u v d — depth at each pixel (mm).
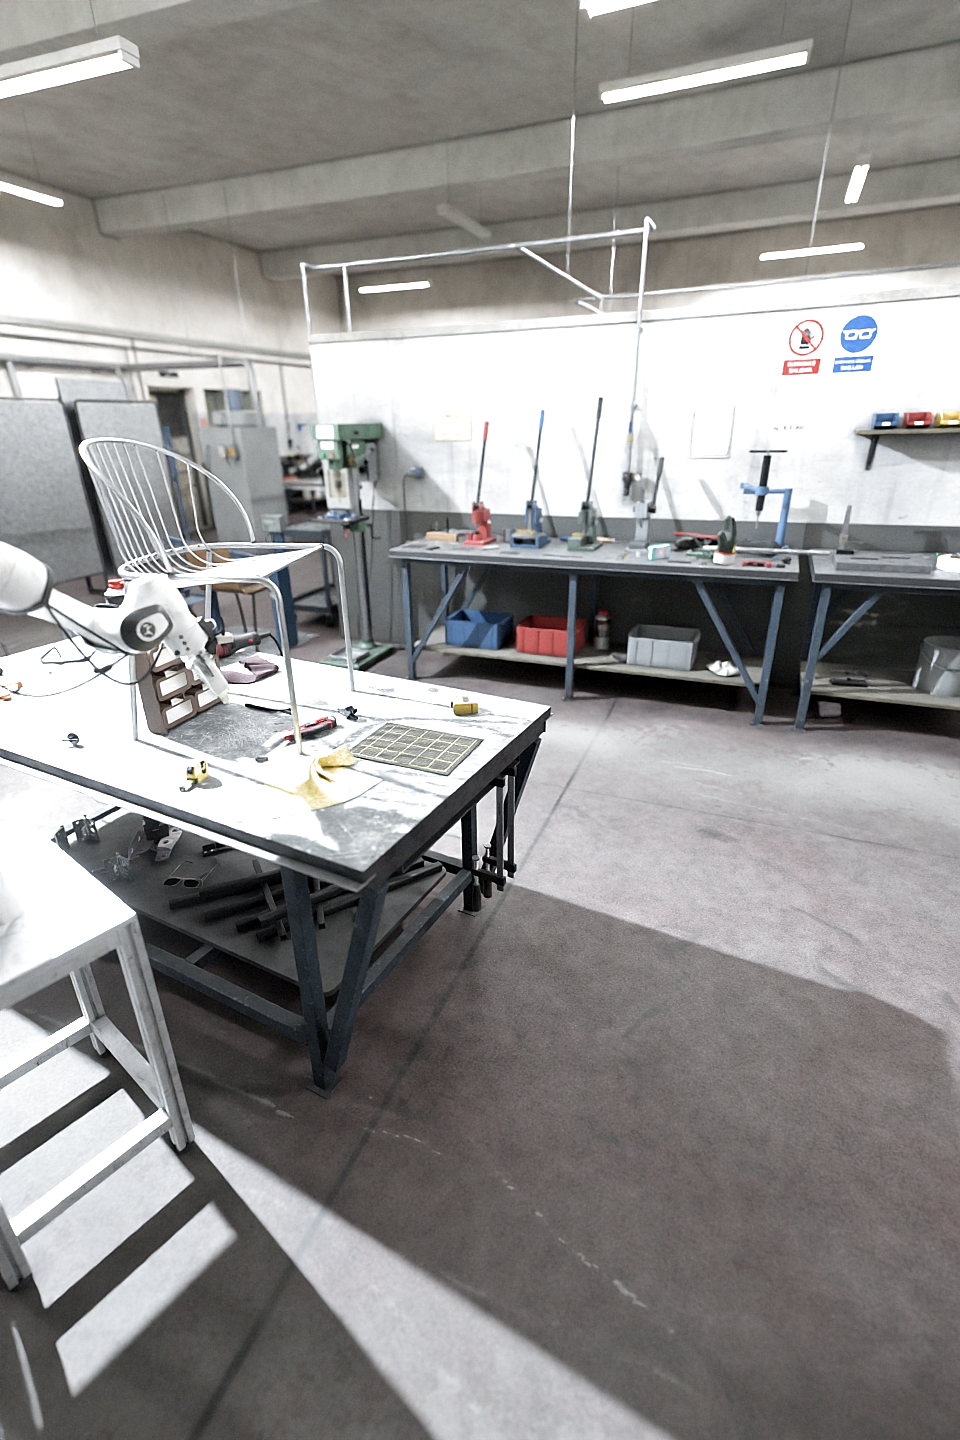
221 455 8400
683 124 6263
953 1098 1744
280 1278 1405
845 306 3498
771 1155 1614
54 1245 1474
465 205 9138
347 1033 1651
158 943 2299
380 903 1424
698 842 2778
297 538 10173
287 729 1920
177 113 6361
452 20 4952
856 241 8998
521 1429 1197
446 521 4751
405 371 4460
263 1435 1198
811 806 3018
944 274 10109
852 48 5510
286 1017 1776
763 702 3750
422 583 5008
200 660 1504
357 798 1562
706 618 4337
